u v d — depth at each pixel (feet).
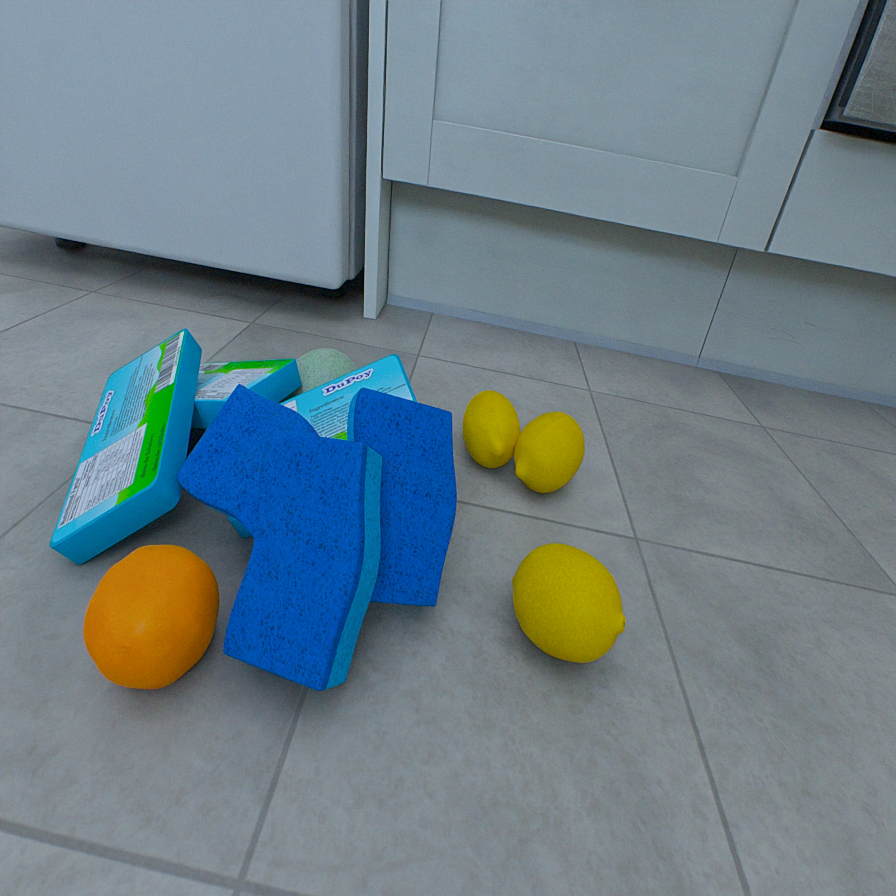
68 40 1.598
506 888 0.619
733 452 1.615
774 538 1.276
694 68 1.568
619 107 1.644
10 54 1.639
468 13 1.580
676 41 1.543
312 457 0.773
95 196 1.826
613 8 1.526
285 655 0.712
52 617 0.820
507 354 1.988
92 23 1.567
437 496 0.909
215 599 0.773
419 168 1.790
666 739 0.803
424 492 0.897
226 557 0.972
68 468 1.108
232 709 0.744
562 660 0.895
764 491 1.452
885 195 1.636
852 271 1.944
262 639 0.731
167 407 1.000
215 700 0.751
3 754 0.656
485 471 1.328
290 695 0.774
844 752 0.830
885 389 2.140
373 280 2.006
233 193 1.757
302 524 0.752
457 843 0.649
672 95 1.609
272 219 1.782
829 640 1.024
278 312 2.002
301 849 0.621
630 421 1.682
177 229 1.844
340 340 1.867
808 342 2.092
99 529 0.872
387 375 1.162
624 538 1.190
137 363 1.179
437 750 0.740
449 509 0.918
